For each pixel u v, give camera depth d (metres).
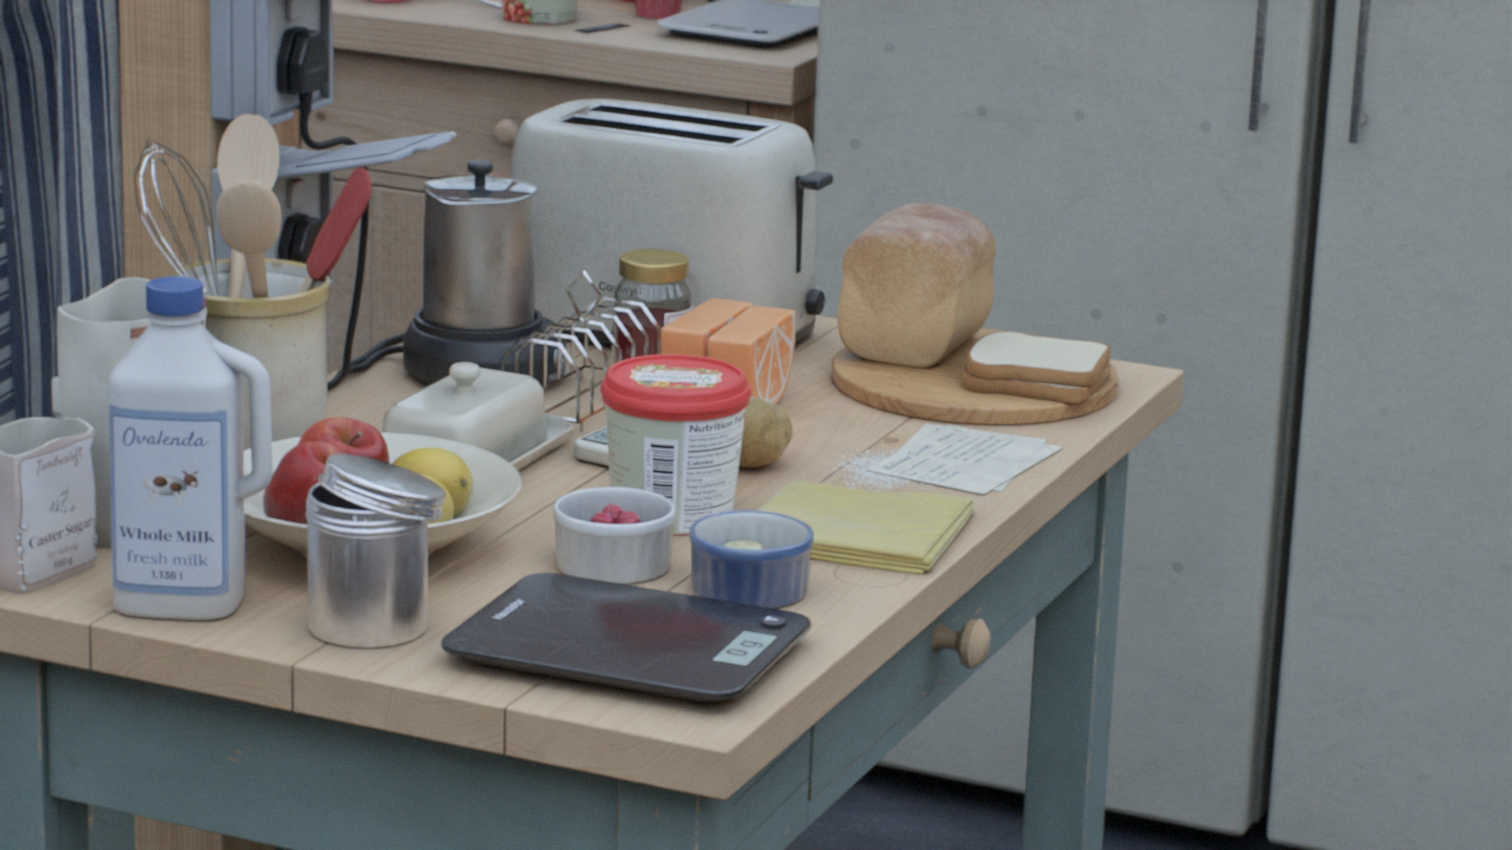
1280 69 4.024
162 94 2.901
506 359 3.036
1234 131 4.064
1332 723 4.207
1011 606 2.966
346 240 2.749
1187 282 4.135
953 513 2.746
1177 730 4.289
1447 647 4.125
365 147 2.904
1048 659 3.220
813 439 2.962
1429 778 4.176
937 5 4.168
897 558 2.657
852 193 4.274
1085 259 4.177
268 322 2.723
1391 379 4.067
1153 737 4.304
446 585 2.597
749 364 2.977
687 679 2.387
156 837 3.104
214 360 2.470
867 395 3.053
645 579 2.615
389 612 2.465
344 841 2.512
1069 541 3.098
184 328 2.466
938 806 4.457
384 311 4.672
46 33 3.002
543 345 3.026
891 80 4.216
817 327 3.288
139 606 2.505
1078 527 3.116
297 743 2.506
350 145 2.956
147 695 2.547
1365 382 4.080
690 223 3.129
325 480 2.462
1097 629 3.193
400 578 2.463
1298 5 3.996
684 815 2.384
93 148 2.931
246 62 2.854
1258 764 4.329
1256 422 4.146
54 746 2.593
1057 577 3.081
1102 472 3.008
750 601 2.567
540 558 2.659
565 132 3.166
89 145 2.930
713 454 2.704
